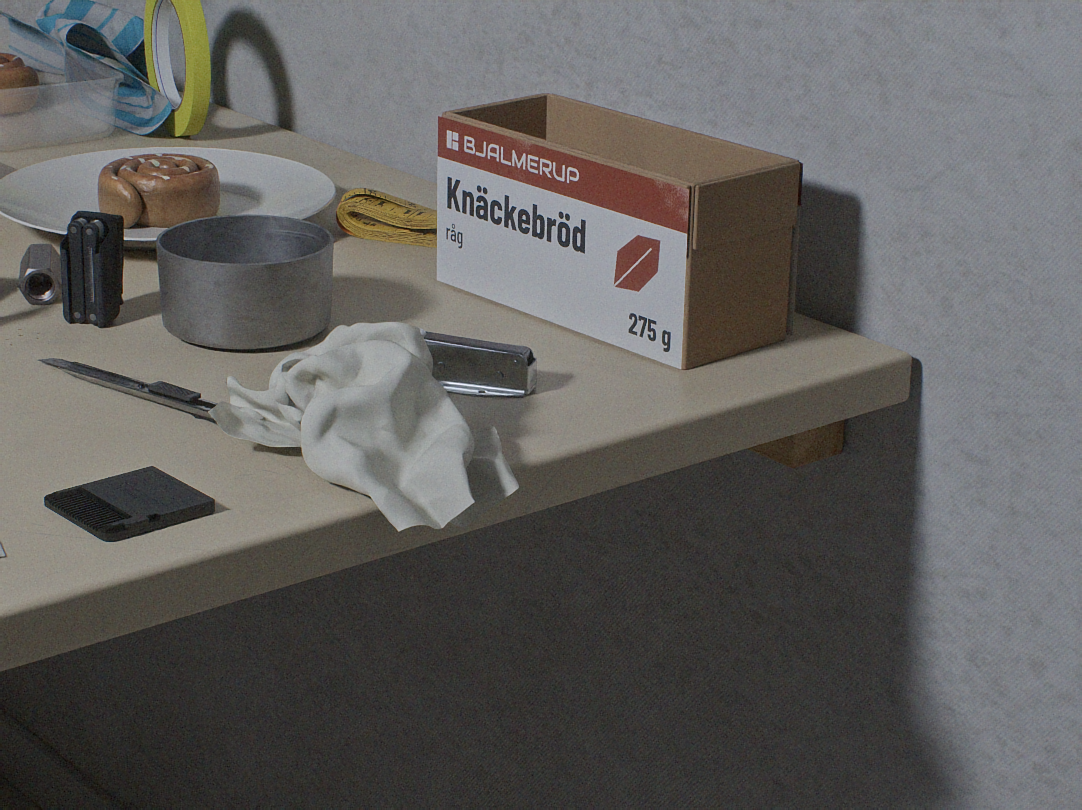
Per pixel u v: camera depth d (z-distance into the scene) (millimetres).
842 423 1353
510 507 1138
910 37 1262
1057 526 1253
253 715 1953
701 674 1502
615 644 1563
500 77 1536
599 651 1578
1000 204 1238
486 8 1533
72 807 2228
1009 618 1292
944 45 1246
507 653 1659
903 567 1346
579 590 1581
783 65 1339
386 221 1464
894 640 1363
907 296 1302
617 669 1567
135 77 1685
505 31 1522
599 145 1384
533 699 1647
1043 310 1231
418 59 1599
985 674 1314
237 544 1042
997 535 1286
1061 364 1229
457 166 1356
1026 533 1270
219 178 1558
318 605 1840
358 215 1481
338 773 1868
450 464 1087
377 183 1593
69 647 1000
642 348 1276
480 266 1361
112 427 1167
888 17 1271
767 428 1238
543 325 1326
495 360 1218
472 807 1732
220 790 2023
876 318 1323
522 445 1157
